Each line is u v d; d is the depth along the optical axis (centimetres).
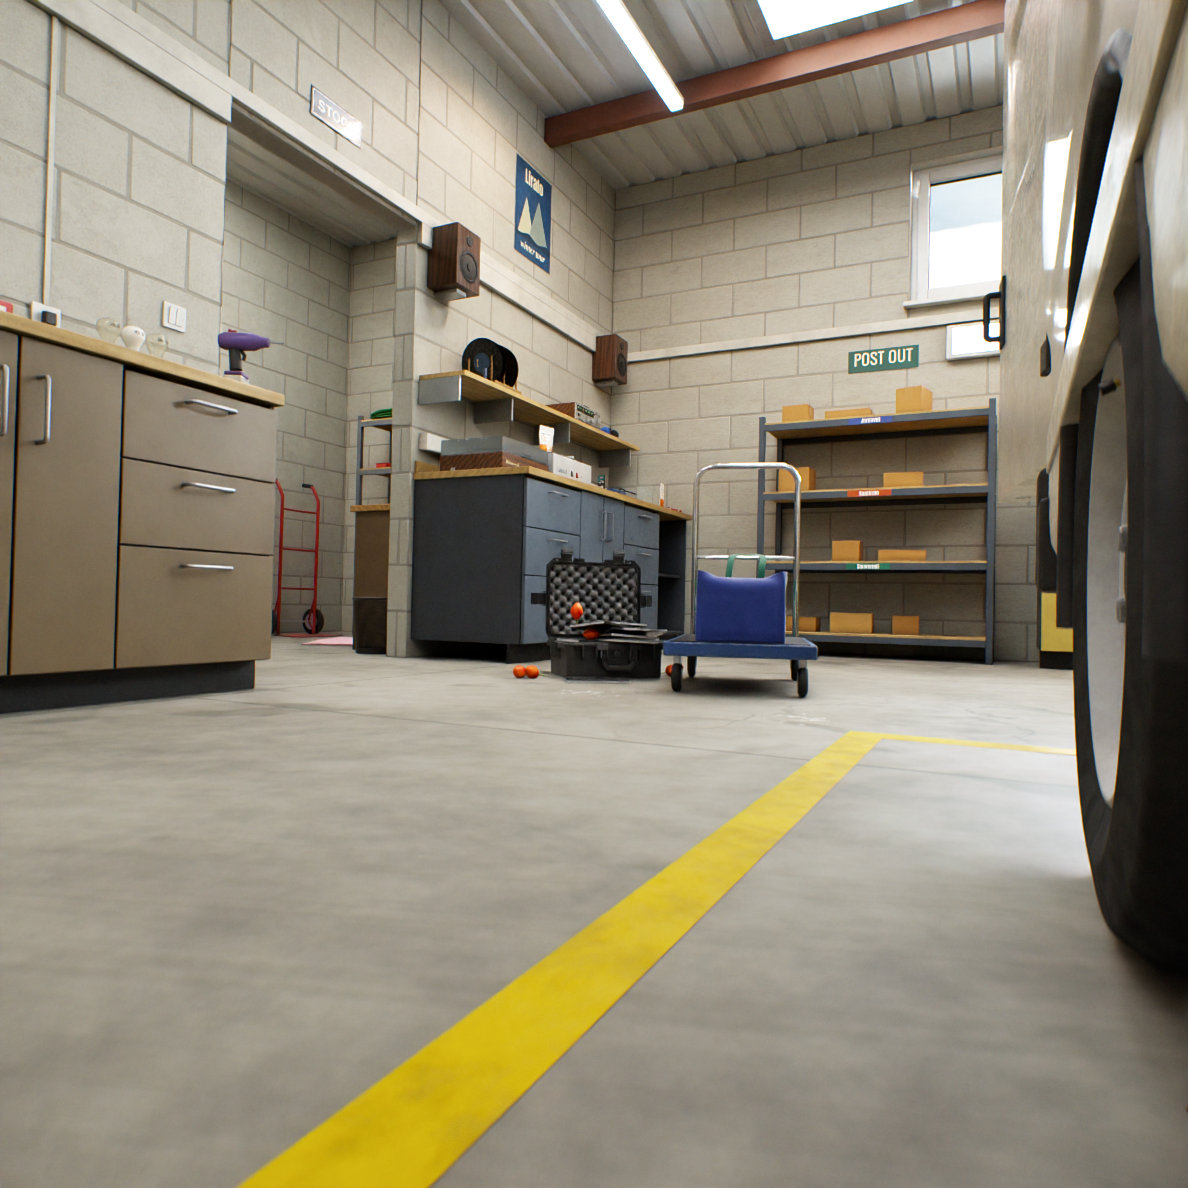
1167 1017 59.1
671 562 577.6
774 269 558.5
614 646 318.0
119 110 273.1
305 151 344.8
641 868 90.0
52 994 59.0
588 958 66.7
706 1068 51.3
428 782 130.2
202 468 232.7
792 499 501.8
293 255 665.6
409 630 408.2
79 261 261.9
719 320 574.8
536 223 511.3
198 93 295.8
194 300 298.9
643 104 489.6
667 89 453.4
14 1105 46.2
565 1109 46.9
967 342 499.8
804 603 544.3
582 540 431.2
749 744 172.7
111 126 270.7
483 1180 41.0
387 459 700.7
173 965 64.0
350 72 367.5
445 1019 56.7
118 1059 50.9
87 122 263.7
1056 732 199.7
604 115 500.8
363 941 69.3
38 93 250.4
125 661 213.0
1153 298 39.9
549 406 513.9
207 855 91.3
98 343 204.2
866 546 528.2
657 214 597.2
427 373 418.4
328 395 701.3
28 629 191.9
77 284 261.4
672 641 271.0
